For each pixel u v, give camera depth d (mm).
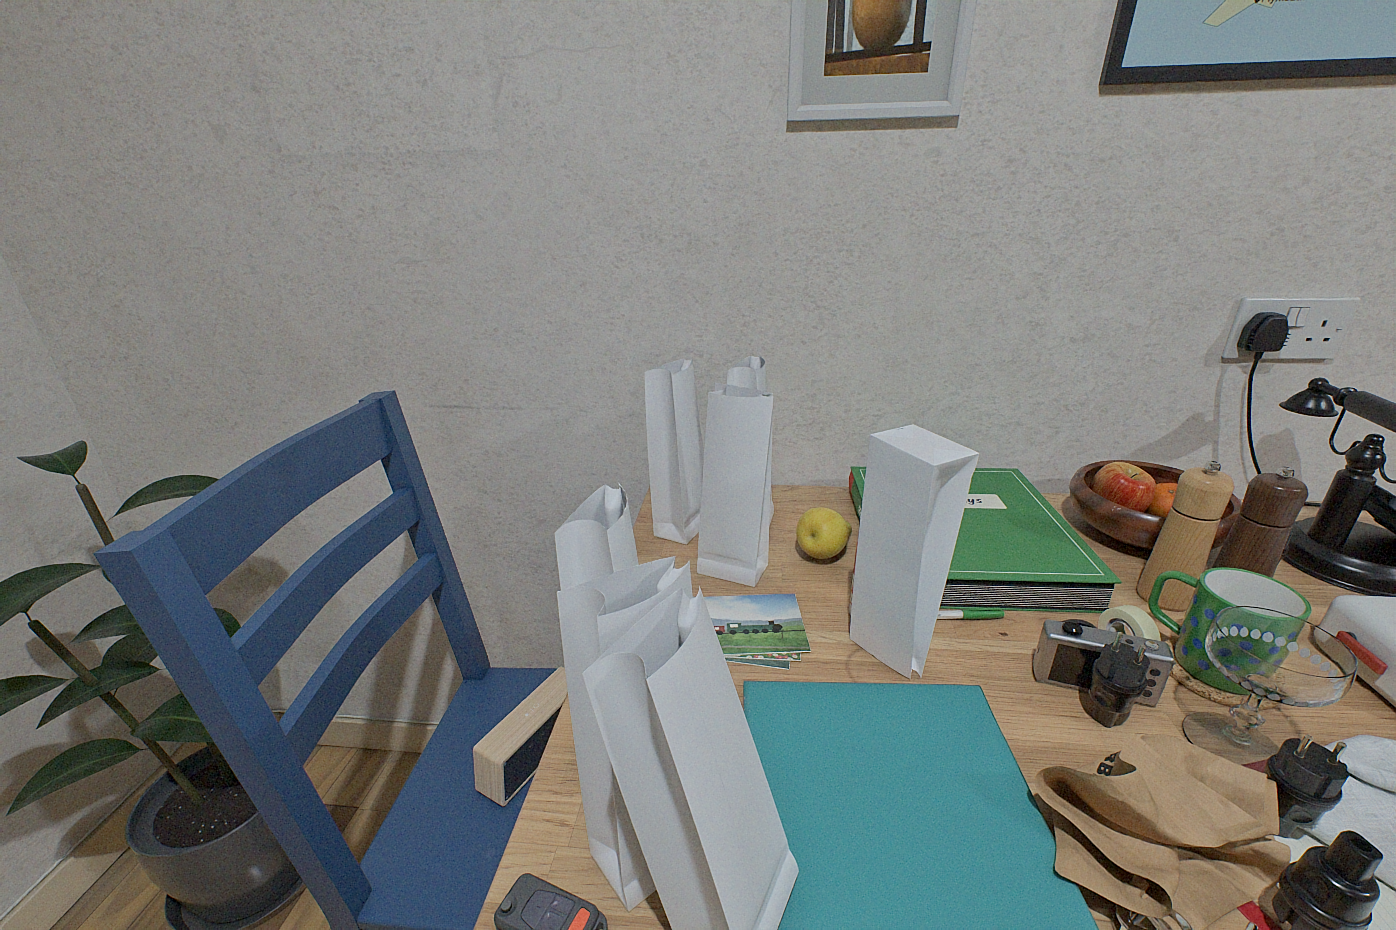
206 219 961
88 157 939
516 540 1164
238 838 1034
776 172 849
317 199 930
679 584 385
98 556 490
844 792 509
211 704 556
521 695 995
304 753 651
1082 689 605
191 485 951
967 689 590
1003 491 897
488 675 1037
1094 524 831
